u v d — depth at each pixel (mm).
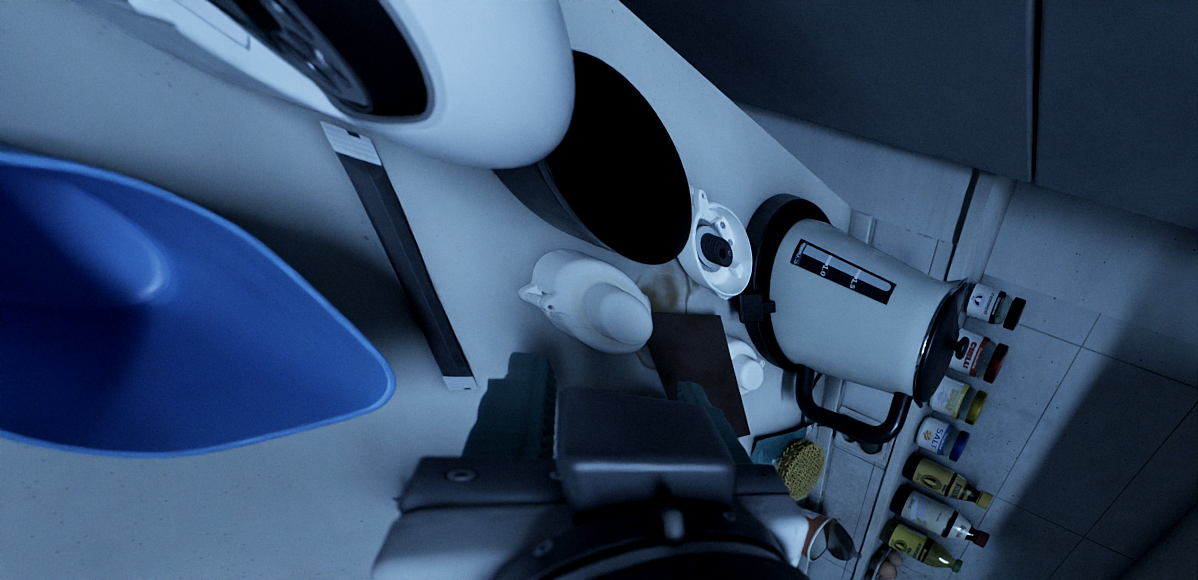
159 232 106
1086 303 472
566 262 193
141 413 92
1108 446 540
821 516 589
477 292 180
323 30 68
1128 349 474
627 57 190
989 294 446
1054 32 177
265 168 123
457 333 180
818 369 384
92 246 105
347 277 146
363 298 151
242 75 89
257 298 112
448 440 195
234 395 104
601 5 174
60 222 101
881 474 599
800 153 424
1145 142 227
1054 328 495
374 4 67
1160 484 537
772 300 323
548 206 168
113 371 98
